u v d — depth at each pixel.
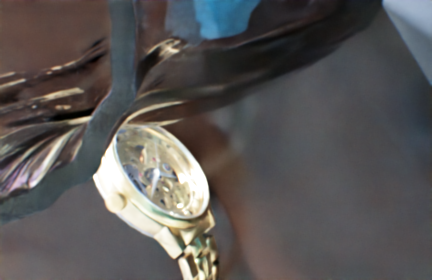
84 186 0.412
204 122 0.394
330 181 0.387
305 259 0.395
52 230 0.420
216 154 0.396
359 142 0.381
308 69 0.380
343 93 0.379
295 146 0.387
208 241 0.386
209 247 0.385
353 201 0.386
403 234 0.384
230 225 0.400
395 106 0.375
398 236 0.384
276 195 0.393
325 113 0.382
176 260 0.409
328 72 0.379
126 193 0.361
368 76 0.375
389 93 0.375
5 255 0.427
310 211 0.391
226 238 0.402
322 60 0.378
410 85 0.372
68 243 0.419
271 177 0.392
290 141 0.388
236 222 0.399
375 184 0.383
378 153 0.380
